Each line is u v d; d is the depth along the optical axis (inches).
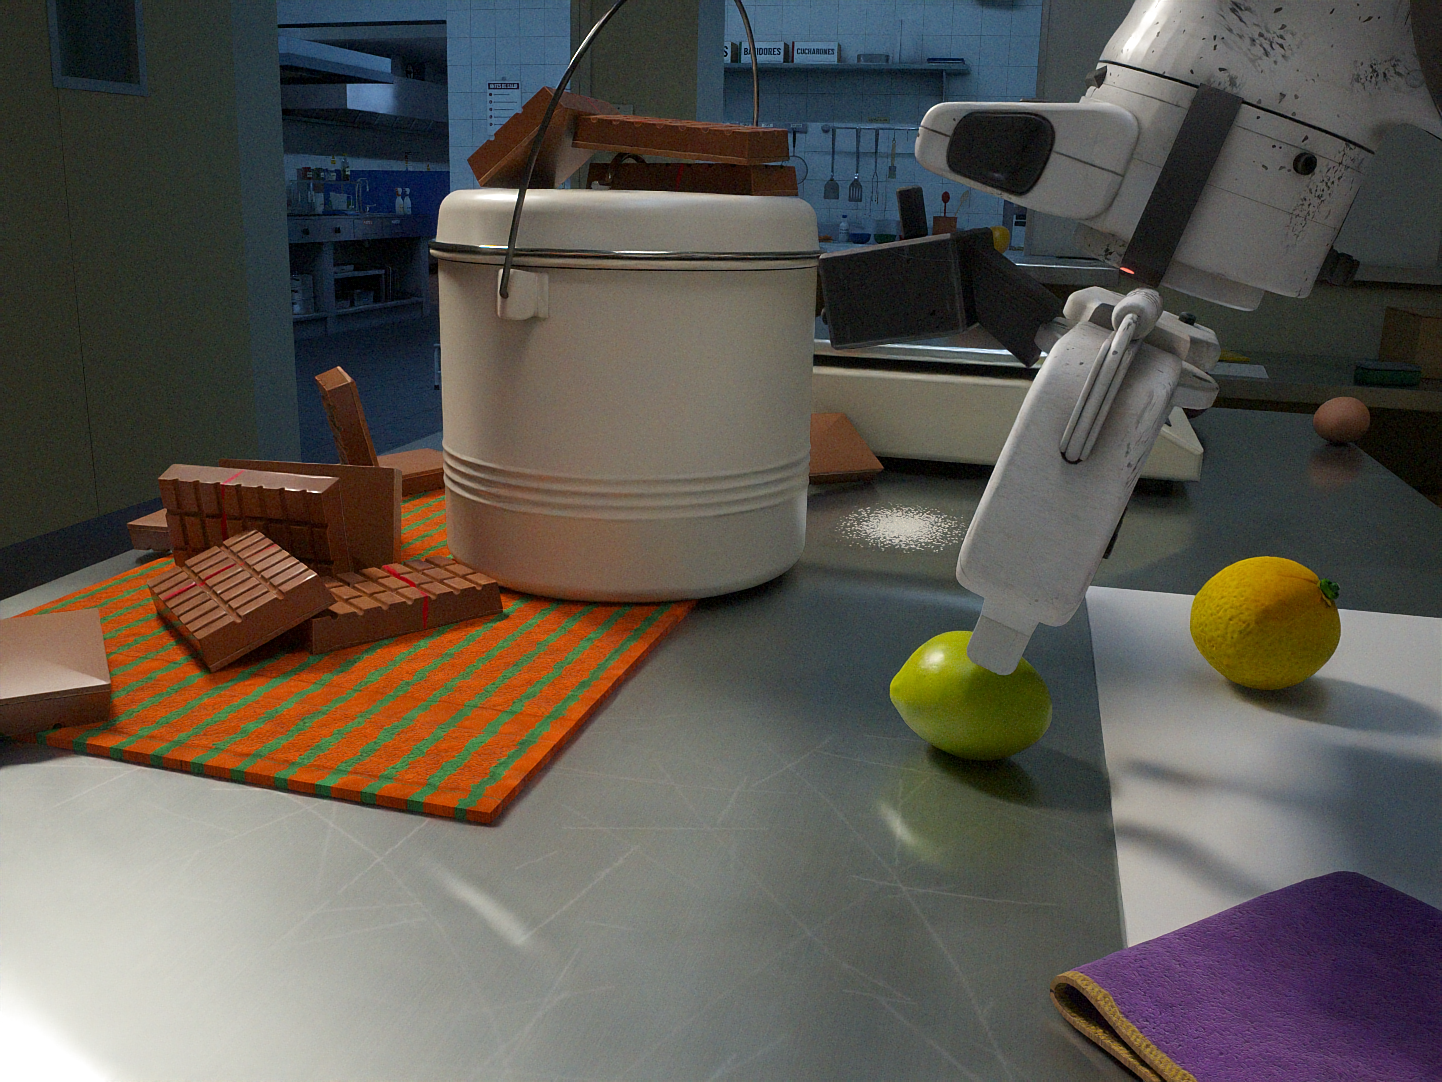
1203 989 12.06
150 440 122.78
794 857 15.20
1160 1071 11.04
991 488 13.17
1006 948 13.41
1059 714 19.71
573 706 19.12
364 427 26.32
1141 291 13.38
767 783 17.13
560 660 21.00
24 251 104.94
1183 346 16.67
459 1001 12.26
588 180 25.15
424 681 19.92
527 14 267.05
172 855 14.75
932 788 17.10
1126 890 14.43
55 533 111.69
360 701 19.06
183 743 17.40
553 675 20.34
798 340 24.39
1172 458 34.57
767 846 15.45
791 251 23.28
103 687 17.81
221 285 130.88
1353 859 15.19
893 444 36.66
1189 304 113.08
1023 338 15.95
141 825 15.42
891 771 17.59
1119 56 14.13
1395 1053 11.14
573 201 21.83
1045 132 14.33
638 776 17.23
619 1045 11.69
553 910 13.91
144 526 26.30
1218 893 14.39
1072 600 13.09
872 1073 11.40
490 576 24.44
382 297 401.33
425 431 225.26
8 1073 10.92
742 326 22.97
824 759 17.92
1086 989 11.83
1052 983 12.25
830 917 13.93
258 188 138.32
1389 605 25.68
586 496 23.07
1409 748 18.45
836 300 15.91
